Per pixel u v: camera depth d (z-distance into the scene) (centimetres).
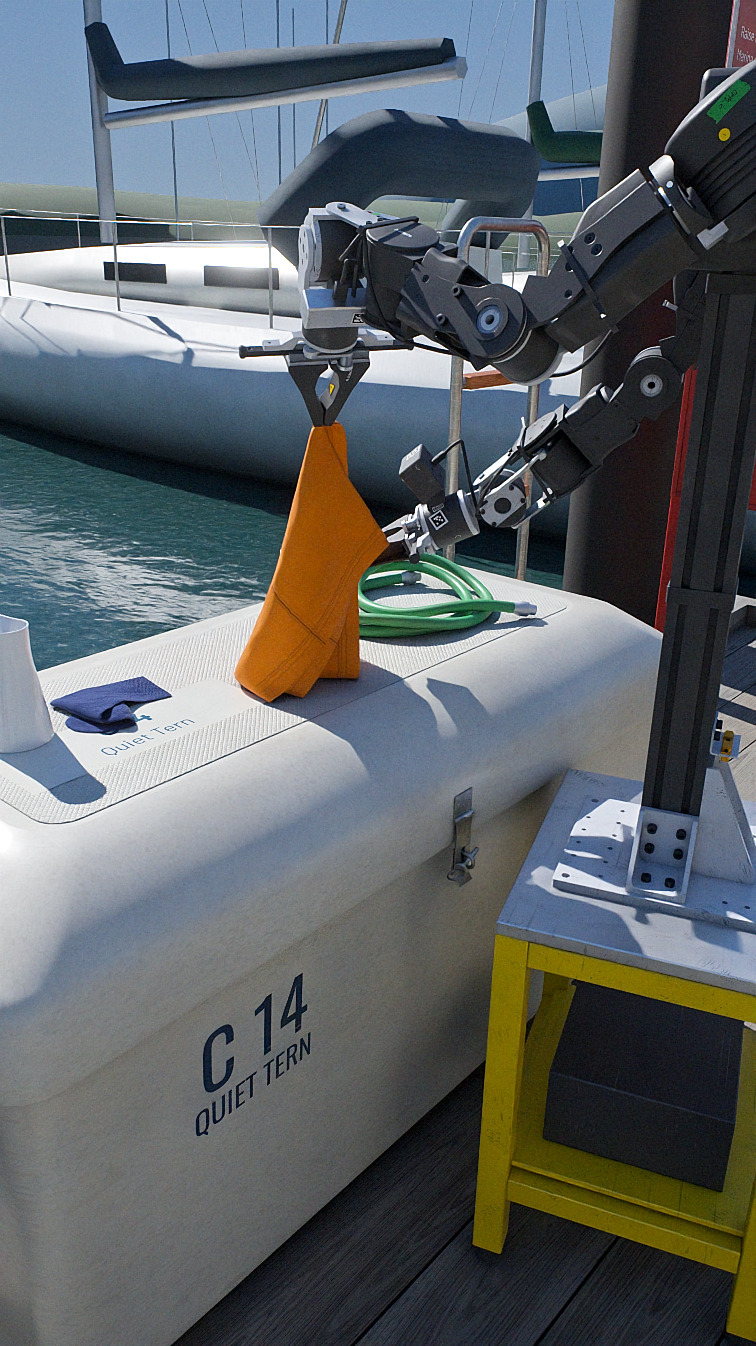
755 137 72.9
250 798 100.7
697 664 104.6
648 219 77.7
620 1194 114.3
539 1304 118.2
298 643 117.6
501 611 144.8
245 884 95.2
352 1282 120.4
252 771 104.1
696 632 103.6
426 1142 139.3
